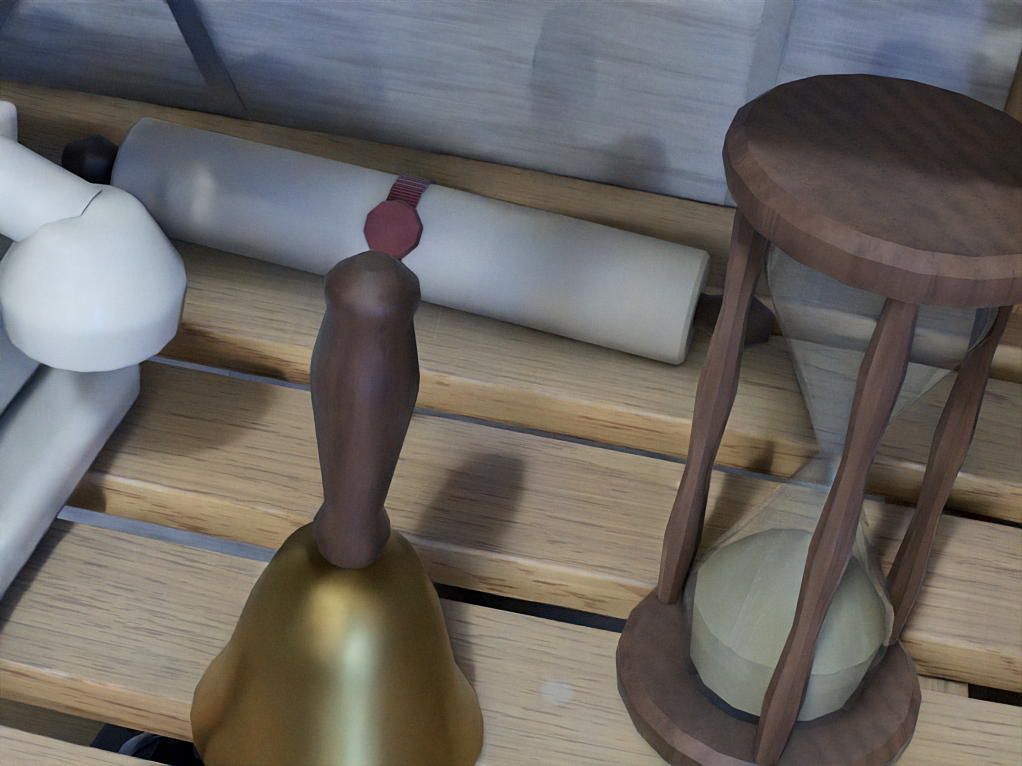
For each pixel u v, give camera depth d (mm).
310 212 725
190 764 923
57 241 534
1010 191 468
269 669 518
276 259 743
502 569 636
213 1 818
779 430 708
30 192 536
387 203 717
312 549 518
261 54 831
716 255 801
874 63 786
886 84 507
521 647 600
